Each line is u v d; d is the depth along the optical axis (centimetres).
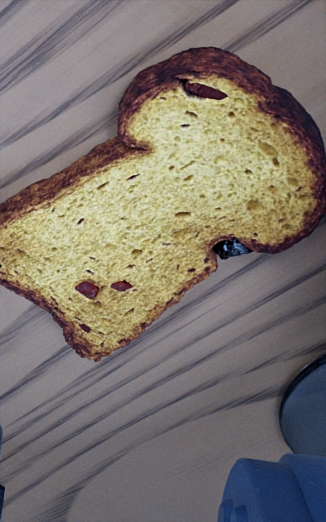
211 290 29.4
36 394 33.1
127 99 24.9
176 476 35.0
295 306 29.4
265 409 32.3
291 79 24.7
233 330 30.3
